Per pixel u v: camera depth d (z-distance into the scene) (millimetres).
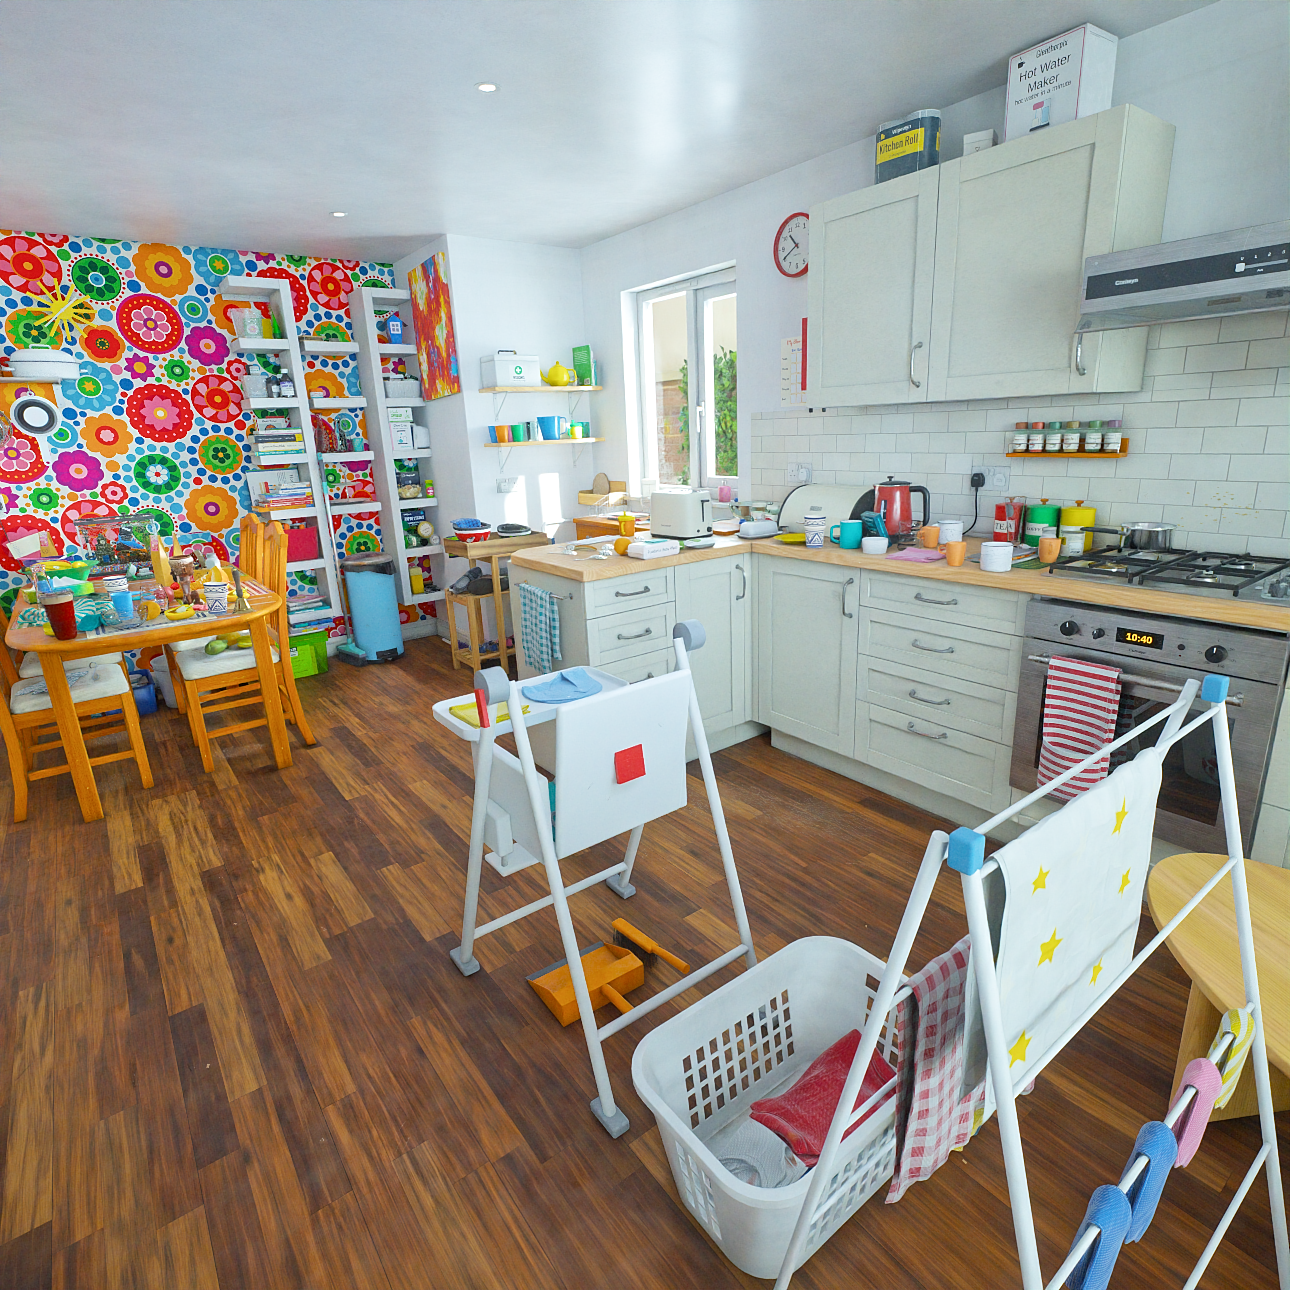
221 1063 1720
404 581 4839
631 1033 1754
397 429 4630
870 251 2633
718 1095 1582
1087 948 832
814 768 3037
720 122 2692
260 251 4235
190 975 2009
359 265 4571
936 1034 839
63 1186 1449
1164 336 2263
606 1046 1720
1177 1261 1240
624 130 2727
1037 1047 796
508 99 2430
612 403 4560
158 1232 1356
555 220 3867
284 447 4279
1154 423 2329
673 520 3093
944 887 2241
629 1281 1246
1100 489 2489
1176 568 1996
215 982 1979
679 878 2343
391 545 4847
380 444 4628
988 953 656
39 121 2441
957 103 2610
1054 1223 1306
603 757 1574
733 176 3294
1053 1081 1581
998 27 2108
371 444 4762
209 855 2591
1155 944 859
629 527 3242
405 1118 1561
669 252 3902
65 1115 1603
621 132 2744
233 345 4177
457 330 4165
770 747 3249
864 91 2487
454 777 3096
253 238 3958
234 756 3399
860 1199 1328
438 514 4909
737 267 3555
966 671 2377
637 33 2055
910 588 2489
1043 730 2101
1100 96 2171
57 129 2508
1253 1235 1274
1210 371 2191
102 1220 1382
